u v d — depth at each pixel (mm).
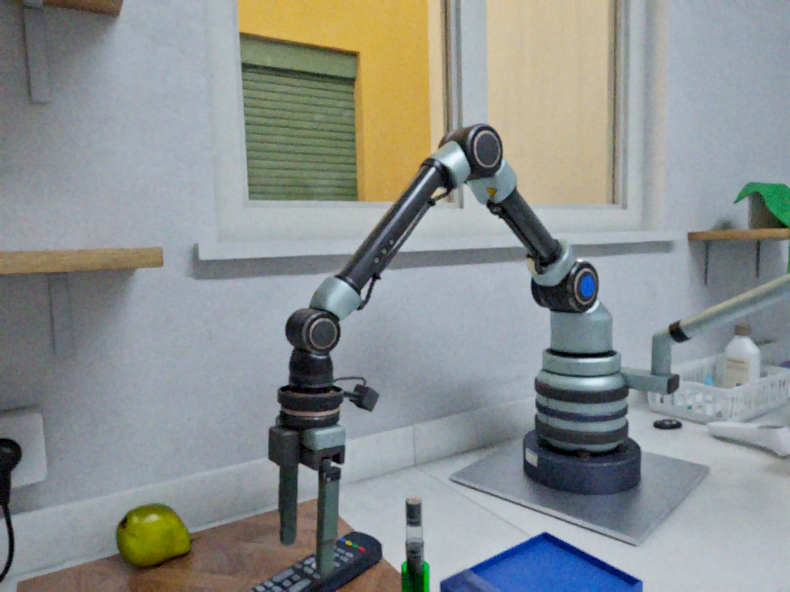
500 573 619
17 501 665
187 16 721
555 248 777
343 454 574
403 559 667
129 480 728
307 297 836
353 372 886
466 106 1028
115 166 692
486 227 1075
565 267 774
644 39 1271
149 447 737
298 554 681
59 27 651
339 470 563
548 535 682
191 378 758
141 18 694
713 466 904
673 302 1312
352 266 600
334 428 566
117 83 686
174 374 747
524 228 747
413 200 634
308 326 558
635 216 1302
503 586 595
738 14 1360
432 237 915
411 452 937
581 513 742
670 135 1259
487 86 1050
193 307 753
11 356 651
